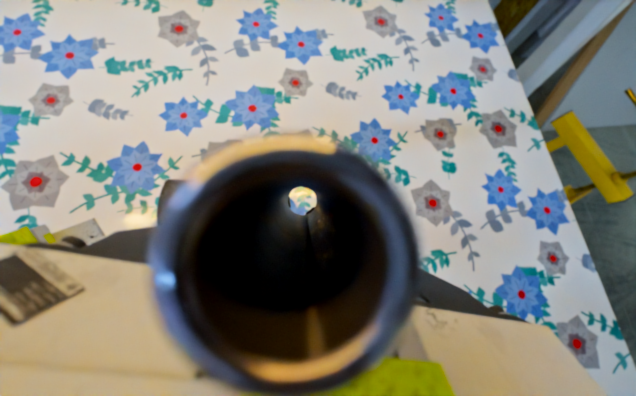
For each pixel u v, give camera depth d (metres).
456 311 0.071
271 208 0.064
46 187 0.355
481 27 0.528
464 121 0.467
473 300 0.081
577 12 1.030
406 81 0.472
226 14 0.459
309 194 0.398
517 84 0.503
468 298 0.082
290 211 0.123
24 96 0.381
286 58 0.452
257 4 0.473
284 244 0.058
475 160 0.450
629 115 1.439
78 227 0.256
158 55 0.424
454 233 0.412
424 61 0.489
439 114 0.464
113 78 0.404
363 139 0.433
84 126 0.381
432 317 0.063
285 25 0.469
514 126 0.478
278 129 0.418
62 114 0.381
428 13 0.519
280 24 0.468
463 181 0.437
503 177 0.449
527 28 1.351
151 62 0.419
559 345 0.067
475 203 0.430
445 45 0.505
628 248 1.300
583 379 0.060
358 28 0.488
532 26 1.343
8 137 0.364
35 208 0.347
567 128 0.999
